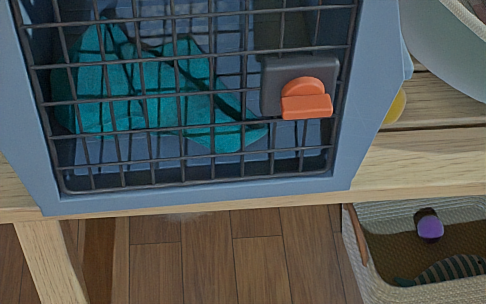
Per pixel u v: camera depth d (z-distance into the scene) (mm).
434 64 710
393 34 521
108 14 773
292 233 1108
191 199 632
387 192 664
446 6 636
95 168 650
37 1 720
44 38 719
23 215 643
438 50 680
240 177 625
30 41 673
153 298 1038
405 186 661
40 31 710
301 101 534
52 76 698
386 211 1108
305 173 630
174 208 654
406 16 693
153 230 1106
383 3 499
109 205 625
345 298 1044
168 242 1094
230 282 1056
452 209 1134
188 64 716
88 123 661
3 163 666
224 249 1089
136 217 1119
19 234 689
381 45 527
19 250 1081
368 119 583
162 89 682
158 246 1089
